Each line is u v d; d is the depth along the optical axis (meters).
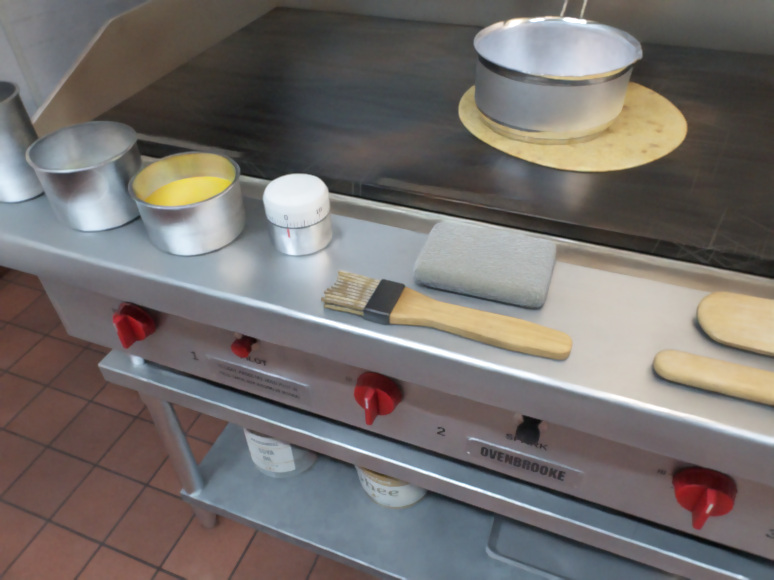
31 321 1.887
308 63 0.978
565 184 0.685
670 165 0.709
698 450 0.451
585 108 0.712
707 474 0.575
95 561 1.314
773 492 0.567
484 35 0.796
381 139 0.778
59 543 1.347
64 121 0.804
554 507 0.778
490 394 0.500
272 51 1.022
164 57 0.949
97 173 0.594
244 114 0.844
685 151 0.732
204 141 0.788
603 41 0.804
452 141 0.769
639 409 0.449
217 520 1.375
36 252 0.626
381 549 1.161
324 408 0.767
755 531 0.610
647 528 0.754
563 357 0.479
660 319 0.513
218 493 1.260
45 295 1.977
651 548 0.737
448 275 0.534
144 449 1.523
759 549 0.625
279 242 0.586
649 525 0.757
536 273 0.529
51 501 1.424
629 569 1.112
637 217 0.633
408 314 0.508
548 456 0.659
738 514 0.604
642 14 0.978
